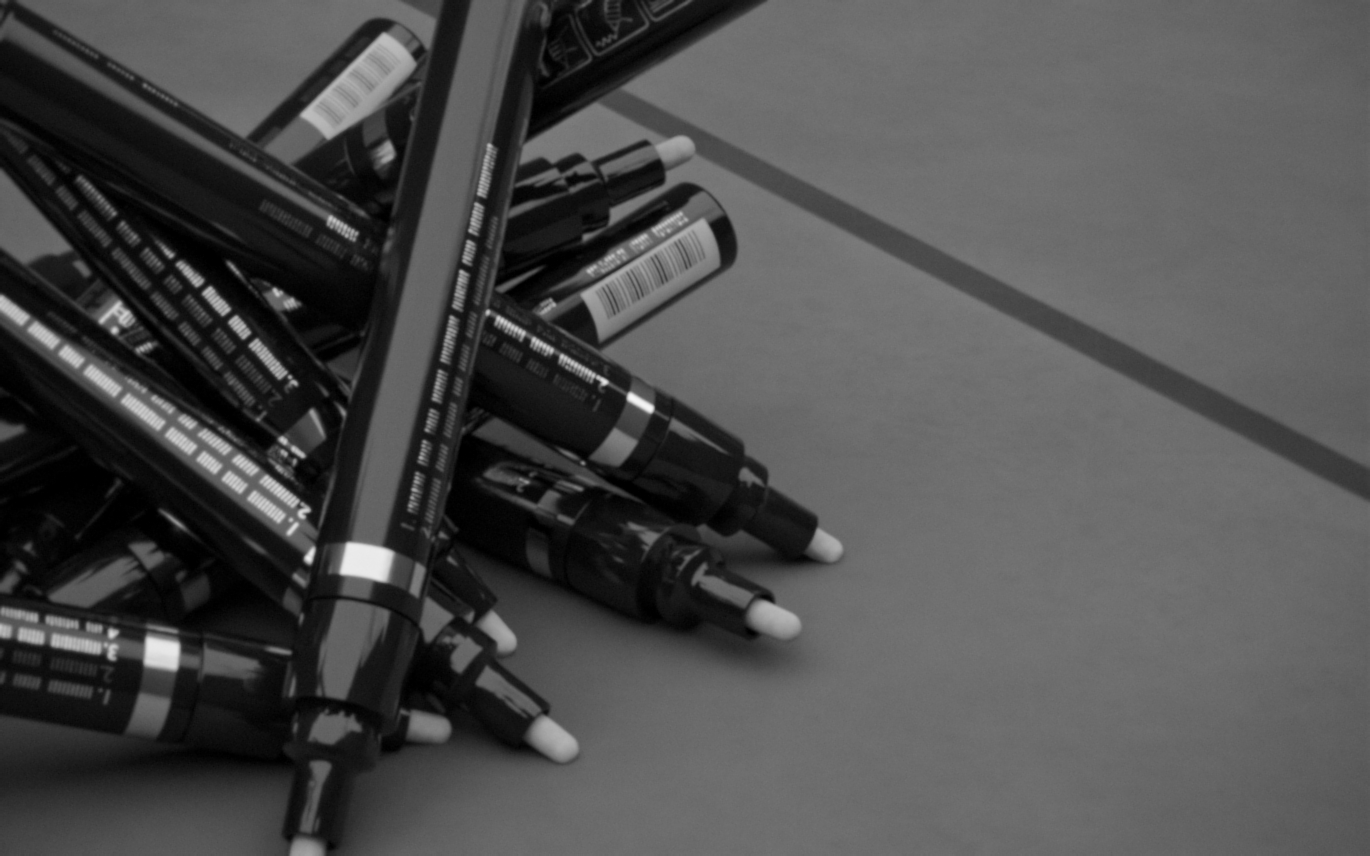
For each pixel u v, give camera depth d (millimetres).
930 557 458
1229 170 583
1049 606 447
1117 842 397
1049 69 626
